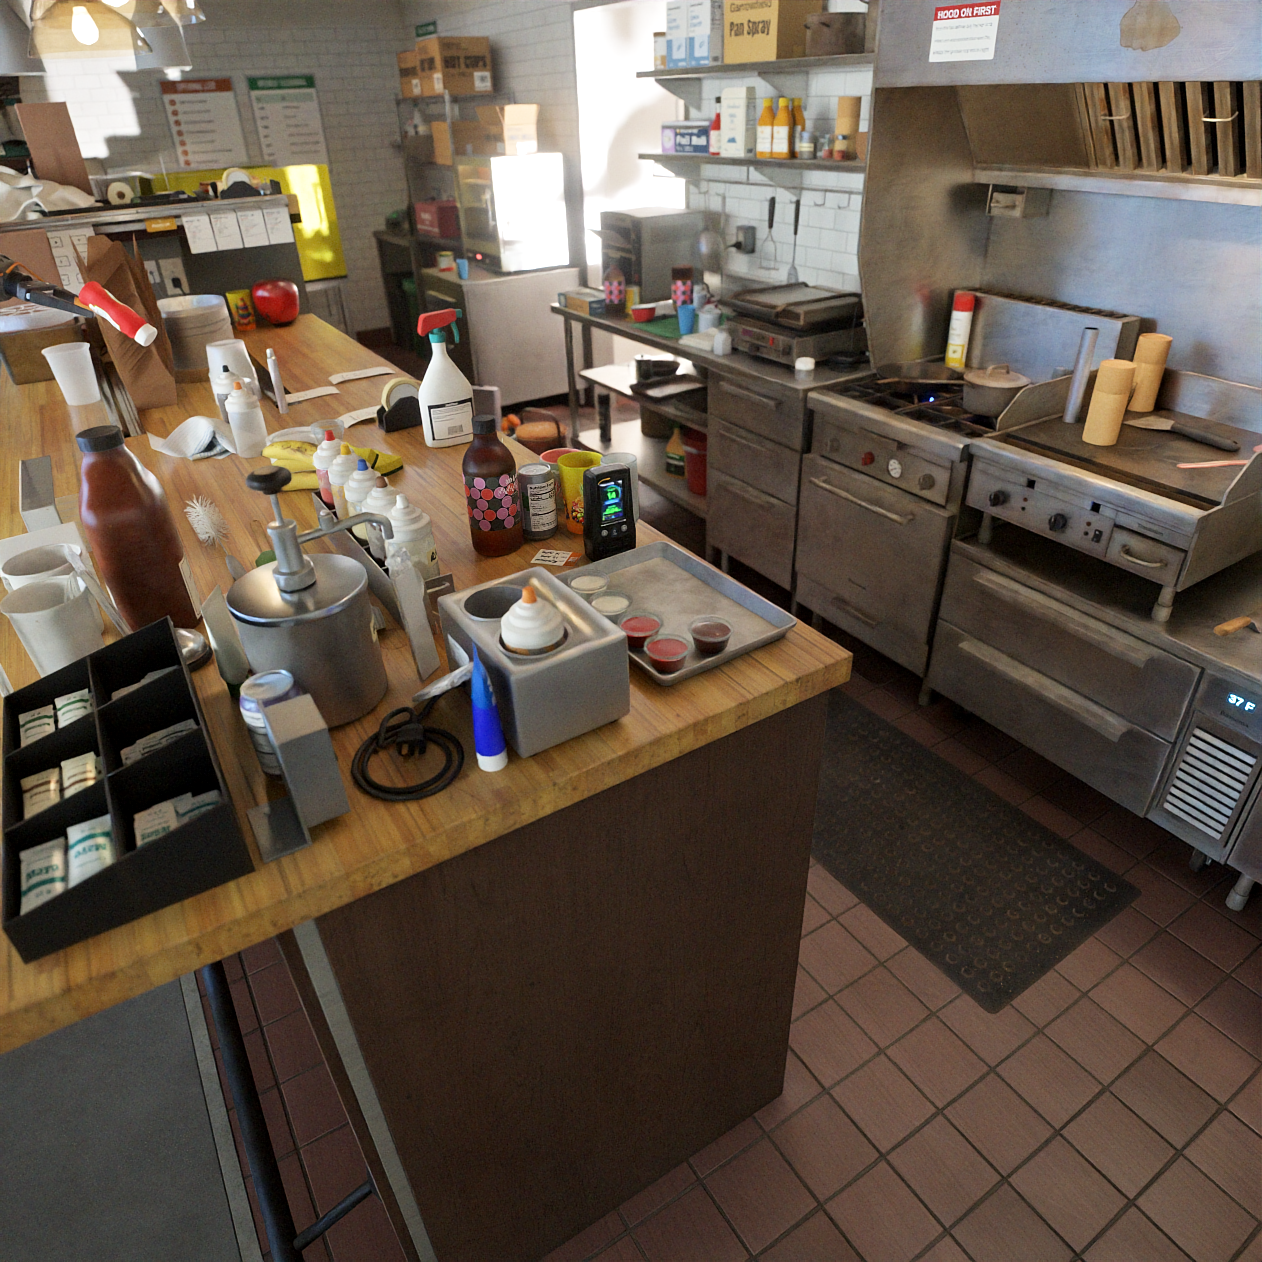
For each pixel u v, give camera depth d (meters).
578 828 1.033
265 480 0.932
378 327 7.166
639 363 3.959
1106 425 2.169
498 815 0.941
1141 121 2.155
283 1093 1.755
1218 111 1.989
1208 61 1.673
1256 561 2.258
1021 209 2.594
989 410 2.444
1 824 0.854
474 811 0.929
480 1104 1.177
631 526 1.411
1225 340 2.337
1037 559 2.300
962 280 2.877
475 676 0.919
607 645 0.976
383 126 6.518
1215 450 2.151
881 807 2.411
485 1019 1.100
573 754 1.005
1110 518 2.005
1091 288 2.611
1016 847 2.266
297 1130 1.688
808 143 3.109
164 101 5.725
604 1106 1.363
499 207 4.816
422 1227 1.241
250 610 0.972
